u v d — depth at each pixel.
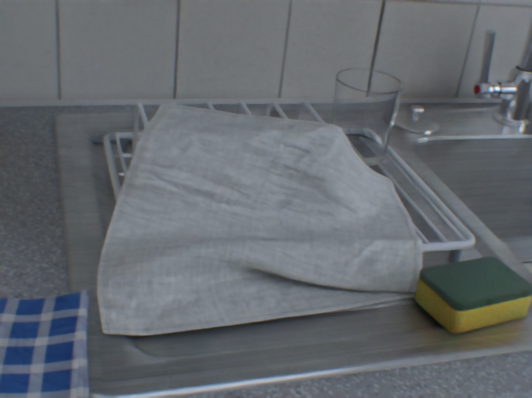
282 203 0.716
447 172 1.033
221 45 0.981
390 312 0.657
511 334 0.639
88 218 0.721
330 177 0.721
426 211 0.828
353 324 0.636
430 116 1.064
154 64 0.967
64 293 0.620
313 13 0.995
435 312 0.643
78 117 0.921
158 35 0.948
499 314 0.642
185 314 0.617
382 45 1.052
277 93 1.043
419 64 1.087
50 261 0.657
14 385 0.515
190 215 0.690
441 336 0.626
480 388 0.578
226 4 0.953
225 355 0.574
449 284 0.641
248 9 0.966
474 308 0.626
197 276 0.647
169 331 0.592
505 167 1.061
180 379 0.544
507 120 1.066
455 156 1.025
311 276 0.658
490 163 1.049
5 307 0.585
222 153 0.688
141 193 0.675
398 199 0.784
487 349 0.616
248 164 0.698
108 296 0.617
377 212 0.754
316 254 0.665
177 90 0.996
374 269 0.670
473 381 0.584
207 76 0.998
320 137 0.721
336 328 0.629
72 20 0.906
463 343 0.620
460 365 0.600
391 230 0.726
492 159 1.047
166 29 0.947
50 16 0.895
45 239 0.685
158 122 0.699
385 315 0.653
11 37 0.894
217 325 0.605
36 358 0.540
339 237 0.686
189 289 0.644
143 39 0.945
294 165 0.712
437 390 0.571
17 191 0.754
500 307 0.639
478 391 0.575
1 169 0.790
